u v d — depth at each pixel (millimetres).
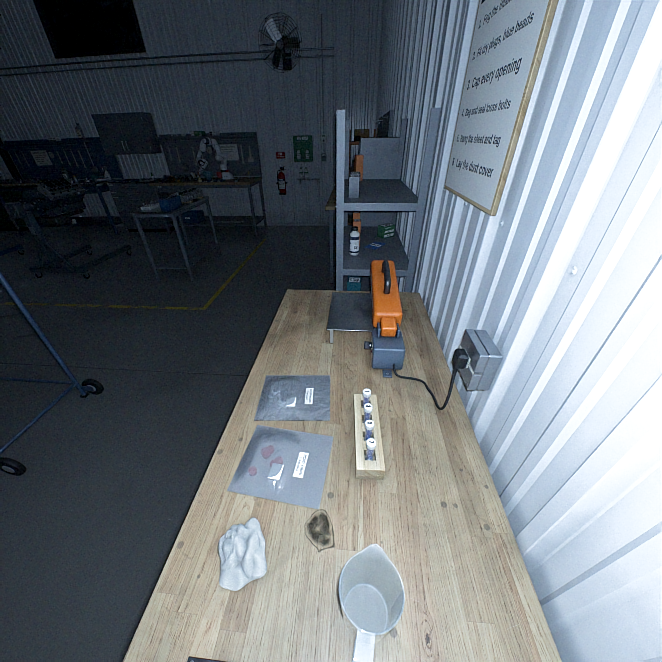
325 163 5126
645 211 326
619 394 352
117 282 3653
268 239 5058
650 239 320
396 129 2290
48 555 1242
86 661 980
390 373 878
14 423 1838
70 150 5288
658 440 293
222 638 418
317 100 4609
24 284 3660
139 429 1793
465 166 793
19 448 1686
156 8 4137
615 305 362
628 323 337
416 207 1275
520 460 551
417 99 1557
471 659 396
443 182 1086
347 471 629
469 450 665
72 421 1848
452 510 559
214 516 557
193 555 504
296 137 4913
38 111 5000
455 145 877
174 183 4814
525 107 525
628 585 322
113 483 1510
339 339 1036
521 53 529
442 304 1062
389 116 2518
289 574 480
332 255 3296
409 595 455
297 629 425
